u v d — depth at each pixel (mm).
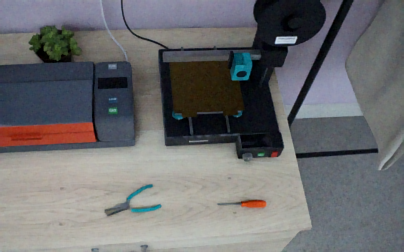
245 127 1239
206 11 1448
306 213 1187
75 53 1276
